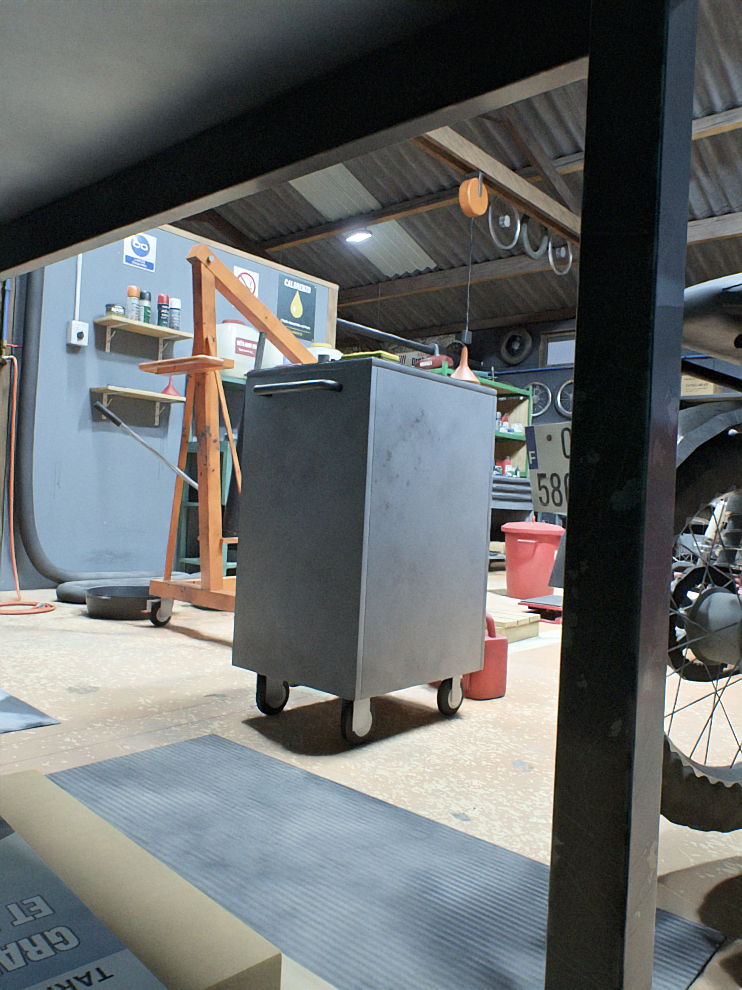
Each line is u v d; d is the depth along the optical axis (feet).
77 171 2.333
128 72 1.761
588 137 1.243
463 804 4.580
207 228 34.673
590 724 1.200
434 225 29.678
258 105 1.881
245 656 6.084
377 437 5.385
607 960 1.167
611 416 1.198
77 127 2.045
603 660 1.190
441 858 3.835
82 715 5.965
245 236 32.662
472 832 4.195
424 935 3.146
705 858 4.021
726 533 4.456
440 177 26.989
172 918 0.988
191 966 0.891
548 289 31.768
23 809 1.294
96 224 2.388
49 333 12.934
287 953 2.976
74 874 1.087
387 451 5.472
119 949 0.892
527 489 21.262
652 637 1.197
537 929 3.234
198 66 1.721
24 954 0.875
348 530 5.401
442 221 29.532
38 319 12.323
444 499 6.019
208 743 5.404
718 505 8.945
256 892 3.419
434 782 4.916
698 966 3.027
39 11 1.550
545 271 30.550
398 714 6.437
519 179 22.102
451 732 6.007
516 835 4.185
